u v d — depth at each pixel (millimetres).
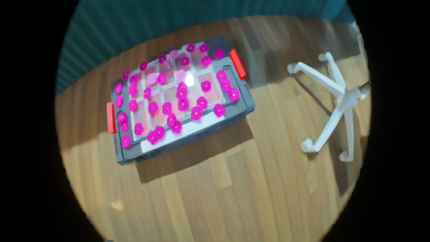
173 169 529
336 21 1002
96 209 414
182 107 427
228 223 461
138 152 393
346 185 475
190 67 524
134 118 429
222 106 447
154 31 653
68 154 482
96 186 459
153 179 510
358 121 613
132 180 499
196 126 428
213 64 490
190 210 476
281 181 518
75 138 523
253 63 703
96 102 605
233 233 445
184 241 425
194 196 497
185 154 552
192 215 469
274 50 742
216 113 430
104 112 590
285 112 622
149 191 491
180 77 465
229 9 691
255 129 593
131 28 568
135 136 406
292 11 783
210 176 527
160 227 440
